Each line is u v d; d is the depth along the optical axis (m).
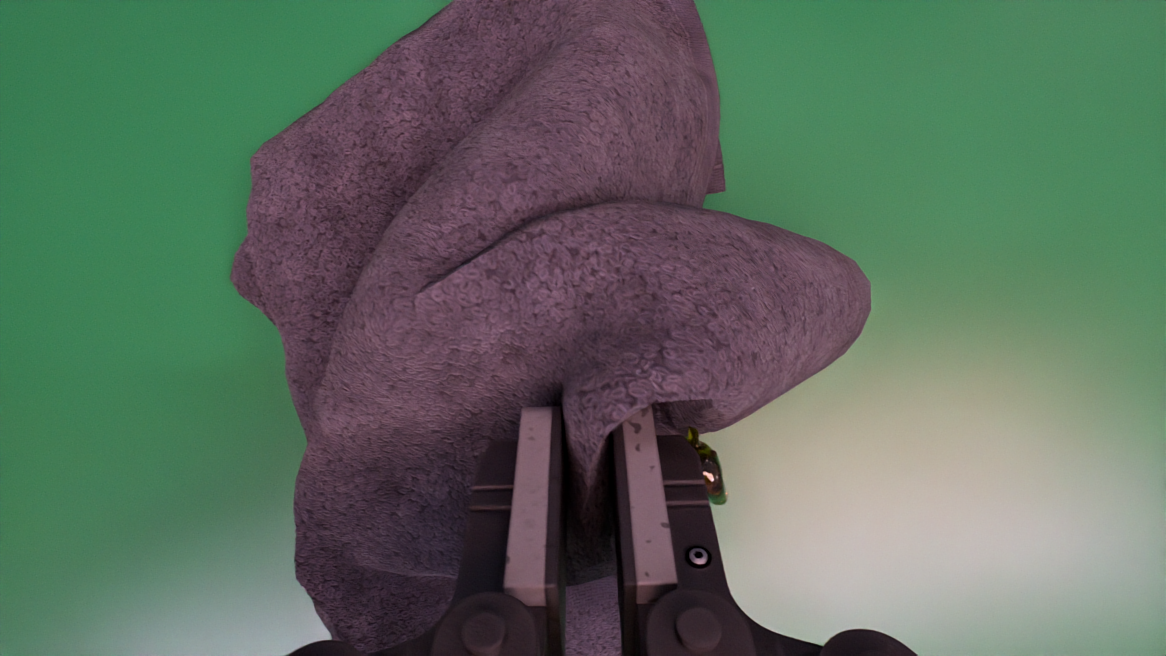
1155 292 0.192
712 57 0.201
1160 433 0.189
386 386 0.125
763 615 0.189
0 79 0.209
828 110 0.199
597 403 0.098
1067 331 0.192
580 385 0.101
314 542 0.152
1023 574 0.187
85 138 0.206
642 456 0.101
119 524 0.198
